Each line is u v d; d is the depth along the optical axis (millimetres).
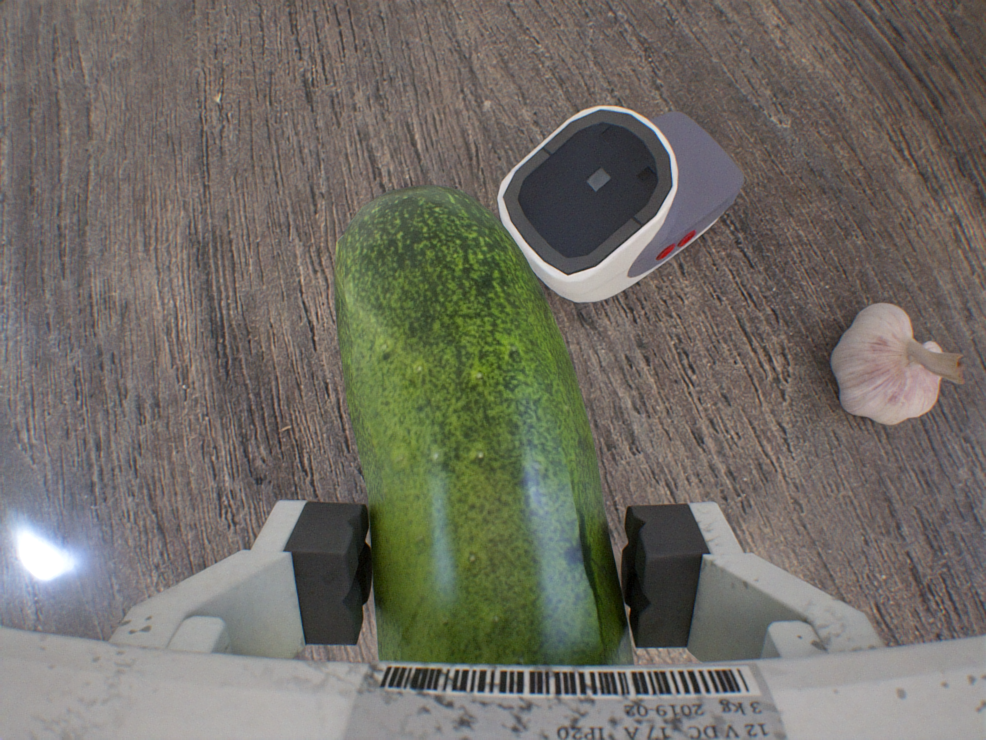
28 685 60
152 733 56
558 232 302
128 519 365
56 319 404
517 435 104
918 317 342
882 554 314
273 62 435
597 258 294
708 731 57
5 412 392
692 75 396
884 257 353
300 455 363
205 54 445
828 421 335
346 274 122
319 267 390
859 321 319
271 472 362
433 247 115
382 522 111
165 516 363
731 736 56
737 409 342
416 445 106
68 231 421
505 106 404
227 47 444
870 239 357
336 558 100
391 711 60
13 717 55
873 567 313
